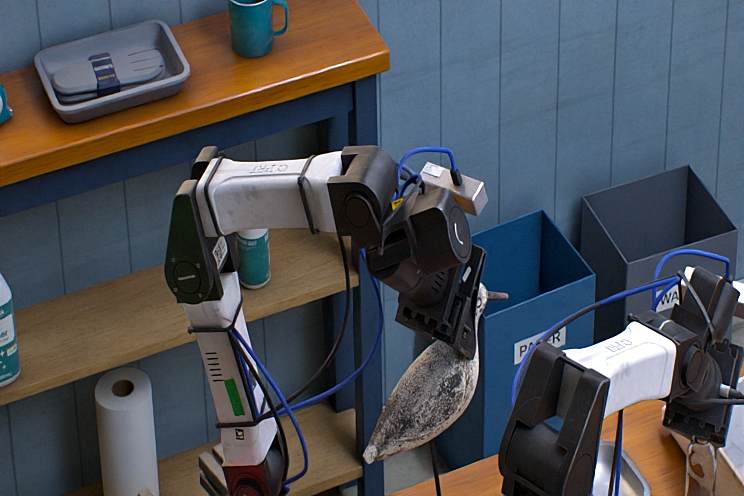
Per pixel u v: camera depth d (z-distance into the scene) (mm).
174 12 3889
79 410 4161
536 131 4345
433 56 4164
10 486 4168
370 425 4184
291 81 3759
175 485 4203
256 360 2597
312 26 3880
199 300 2578
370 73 3820
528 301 4169
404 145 4223
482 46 4203
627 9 4314
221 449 2962
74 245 4004
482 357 4182
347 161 2496
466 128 4269
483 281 4388
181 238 2547
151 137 3687
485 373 4191
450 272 2556
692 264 4307
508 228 4362
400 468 4478
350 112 3896
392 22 4093
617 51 4347
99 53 3808
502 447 2325
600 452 2968
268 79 3757
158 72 3733
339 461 4239
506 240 4372
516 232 4376
